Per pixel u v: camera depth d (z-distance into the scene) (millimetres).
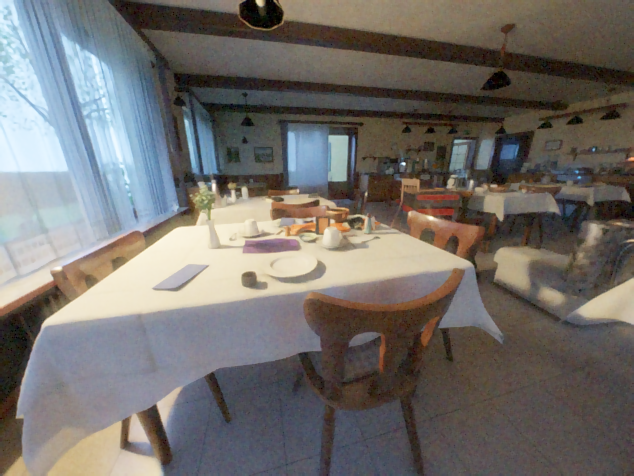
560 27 2367
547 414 899
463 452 787
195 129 3712
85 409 525
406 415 702
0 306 767
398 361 525
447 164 7635
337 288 605
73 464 768
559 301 1439
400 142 6975
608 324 1400
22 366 1016
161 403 978
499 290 1827
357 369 634
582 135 5134
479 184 7734
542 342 1274
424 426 873
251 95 4471
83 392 513
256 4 1361
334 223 1213
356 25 2332
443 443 815
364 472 742
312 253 835
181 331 525
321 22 2275
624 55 2958
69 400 504
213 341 557
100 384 523
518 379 1055
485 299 1708
